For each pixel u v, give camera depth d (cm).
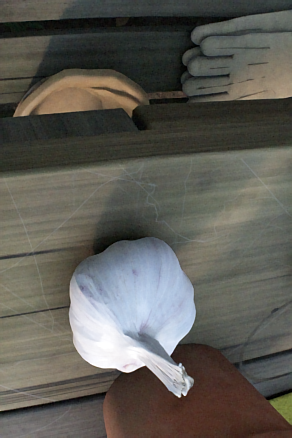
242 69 87.0
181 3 81.8
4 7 73.8
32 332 30.7
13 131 36.8
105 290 26.2
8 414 34.2
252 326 36.6
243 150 29.0
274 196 31.1
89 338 27.0
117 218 28.5
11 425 34.5
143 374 33.8
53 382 33.4
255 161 29.4
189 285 27.8
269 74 89.1
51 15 76.6
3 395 32.7
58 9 76.5
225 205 30.3
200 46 83.9
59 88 75.7
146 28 83.4
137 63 84.9
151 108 40.5
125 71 84.9
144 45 83.6
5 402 33.1
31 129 37.2
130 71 85.2
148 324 26.4
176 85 89.0
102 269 26.8
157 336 27.0
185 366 33.5
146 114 39.7
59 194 26.6
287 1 86.9
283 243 33.4
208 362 34.0
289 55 88.4
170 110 40.6
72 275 27.9
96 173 26.7
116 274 26.5
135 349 25.9
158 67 86.3
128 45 82.8
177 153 27.9
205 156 28.3
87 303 26.4
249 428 29.5
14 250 27.5
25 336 30.7
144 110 40.1
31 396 33.5
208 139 29.2
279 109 42.7
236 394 31.8
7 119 37.8
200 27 83.4
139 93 77.4
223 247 31.9
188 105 41.4
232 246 32.1
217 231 31.1
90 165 26.6
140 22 117.8
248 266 33.4
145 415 31.7
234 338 36.7
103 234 28.7
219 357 35.1
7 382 32.2
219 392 31.8
